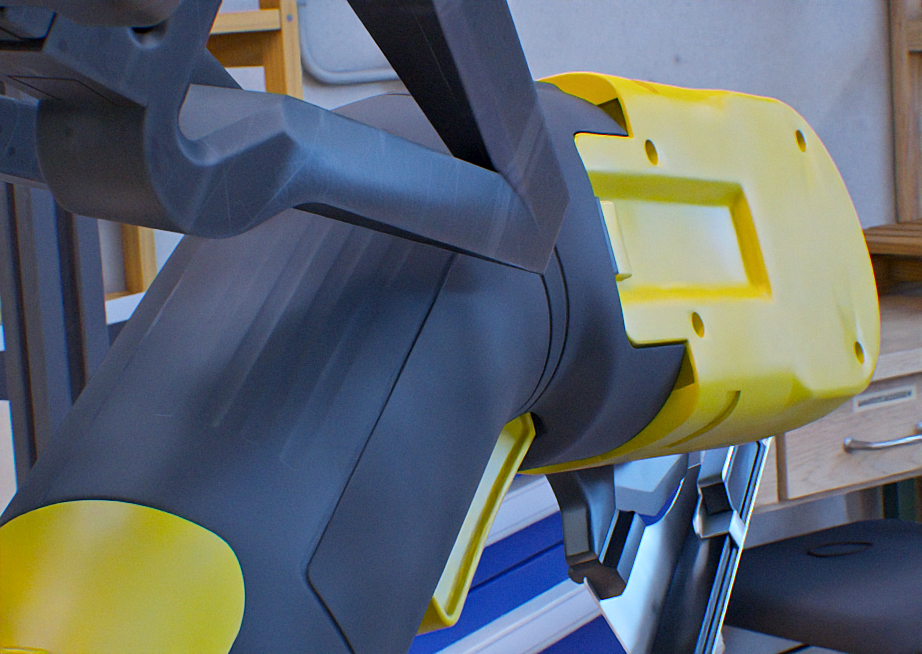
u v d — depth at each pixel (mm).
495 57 266
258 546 238
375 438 260
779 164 390
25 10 214
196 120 237
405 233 265
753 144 383
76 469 243
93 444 246
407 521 261
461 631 1818
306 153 238
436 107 273
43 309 1223
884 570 3229
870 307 408
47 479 245
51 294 1225
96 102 229
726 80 3563
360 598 249
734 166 373
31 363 1233
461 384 279
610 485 396
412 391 269
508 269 297
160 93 224
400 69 270
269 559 238
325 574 245
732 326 355
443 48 261
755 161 381
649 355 330
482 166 278
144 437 245
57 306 1228
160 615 226
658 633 403
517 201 281
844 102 3708
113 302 2426
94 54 219
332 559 246
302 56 3105
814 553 3335
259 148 234
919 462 3044
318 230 276
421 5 257
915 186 3757
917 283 3529
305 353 260
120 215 234
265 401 252
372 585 252
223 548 235
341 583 247
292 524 243
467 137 274
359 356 264
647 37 3468
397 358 269
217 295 266
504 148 275
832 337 388
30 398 1250
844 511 3773
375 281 273
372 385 263
